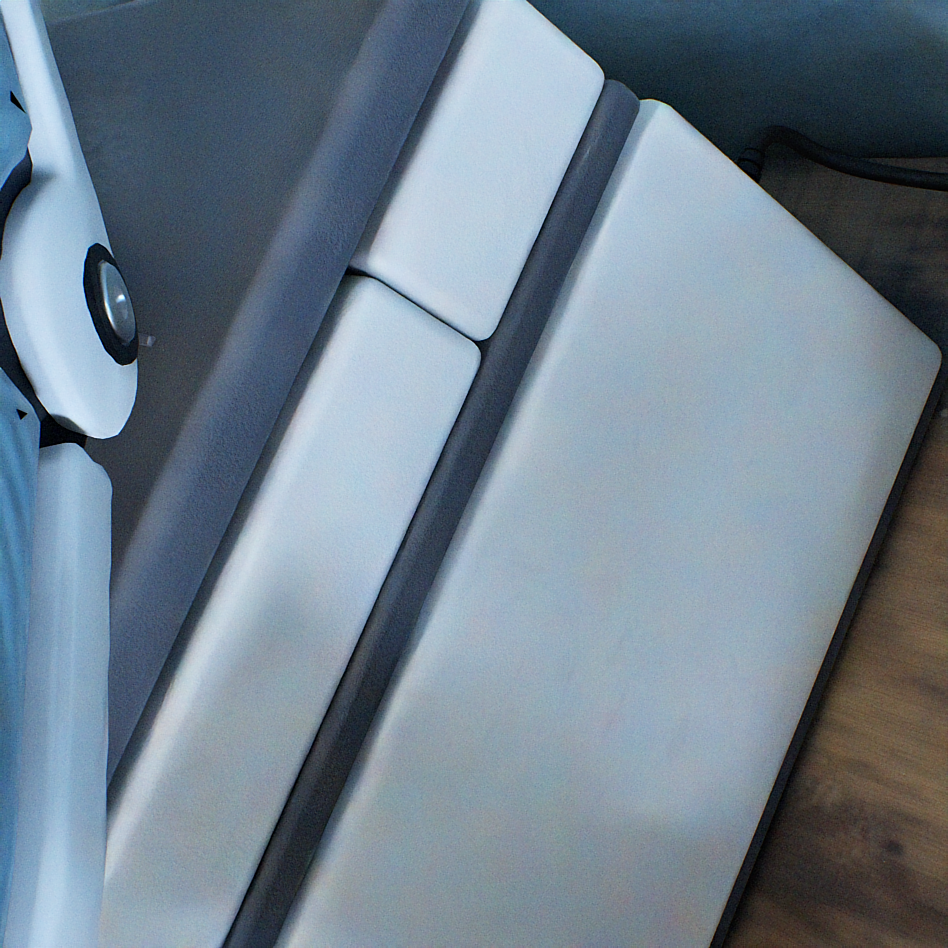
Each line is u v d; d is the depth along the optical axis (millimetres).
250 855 262
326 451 259
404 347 266
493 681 291
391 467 268
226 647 253
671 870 332
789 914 348
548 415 289
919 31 393
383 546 270
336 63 259
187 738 251
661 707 322
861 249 416
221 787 257
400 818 282
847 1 393
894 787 342
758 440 327
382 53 254
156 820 250
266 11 290
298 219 250
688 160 301
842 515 350
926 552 361
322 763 269
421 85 260
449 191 266
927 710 344
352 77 254
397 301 264
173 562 244
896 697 351
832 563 350
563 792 307
